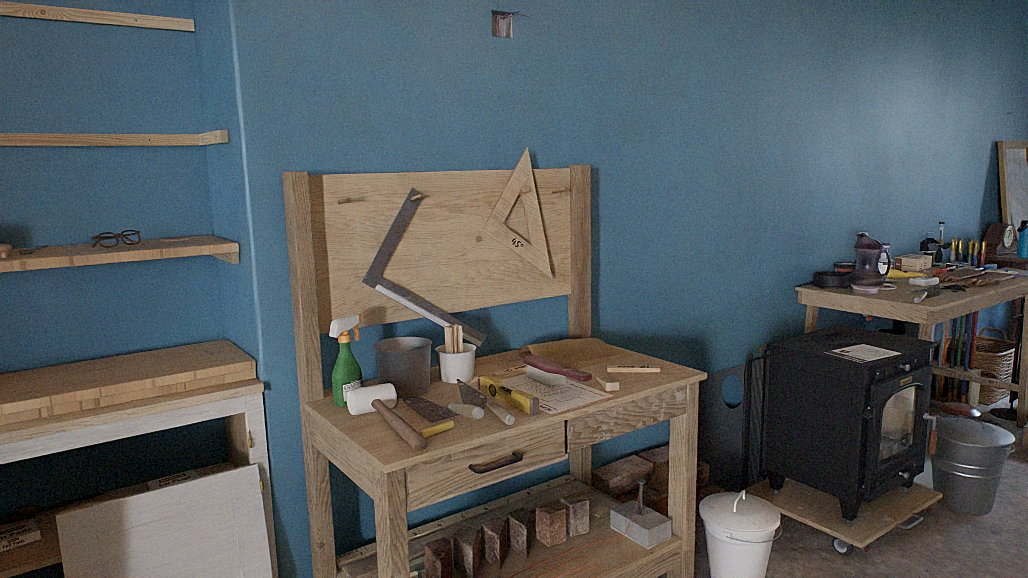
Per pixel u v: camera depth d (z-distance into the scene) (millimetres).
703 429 2878
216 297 2133
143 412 1666
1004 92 4301
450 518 2178
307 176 1733
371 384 1941
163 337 2060
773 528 2185
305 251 1755
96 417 1610
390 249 1933
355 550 2008
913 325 3564
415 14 1968
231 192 1876
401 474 1464
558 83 2292
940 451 2725
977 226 4322
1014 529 2592
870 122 3443
